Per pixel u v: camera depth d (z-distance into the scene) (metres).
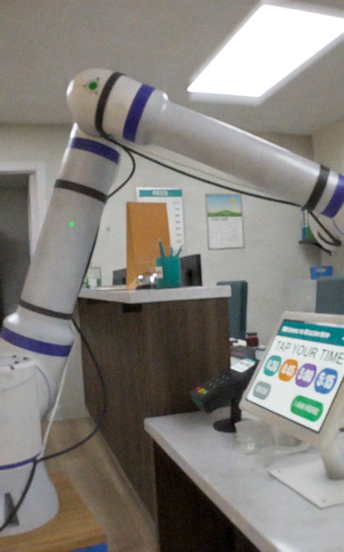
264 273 4.623
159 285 1.434
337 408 0.656
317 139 4.751
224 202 4.515
